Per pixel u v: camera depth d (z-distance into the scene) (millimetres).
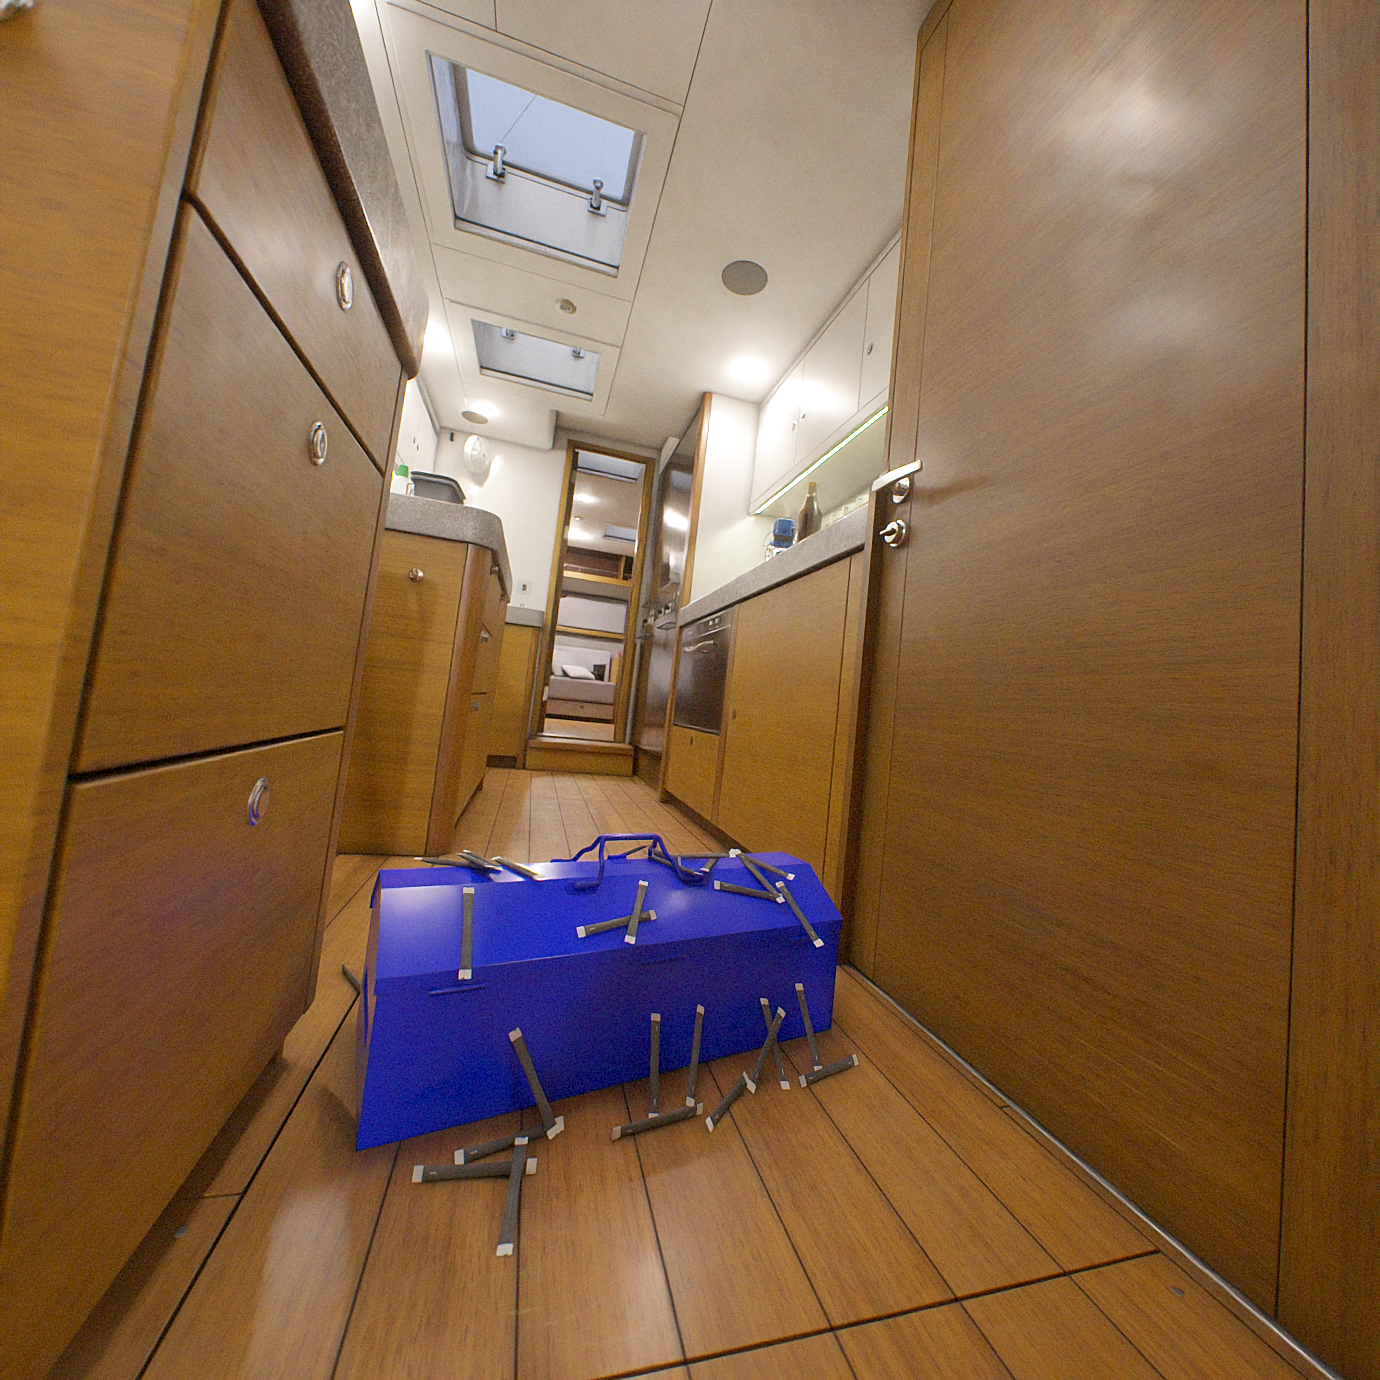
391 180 538
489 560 1633
